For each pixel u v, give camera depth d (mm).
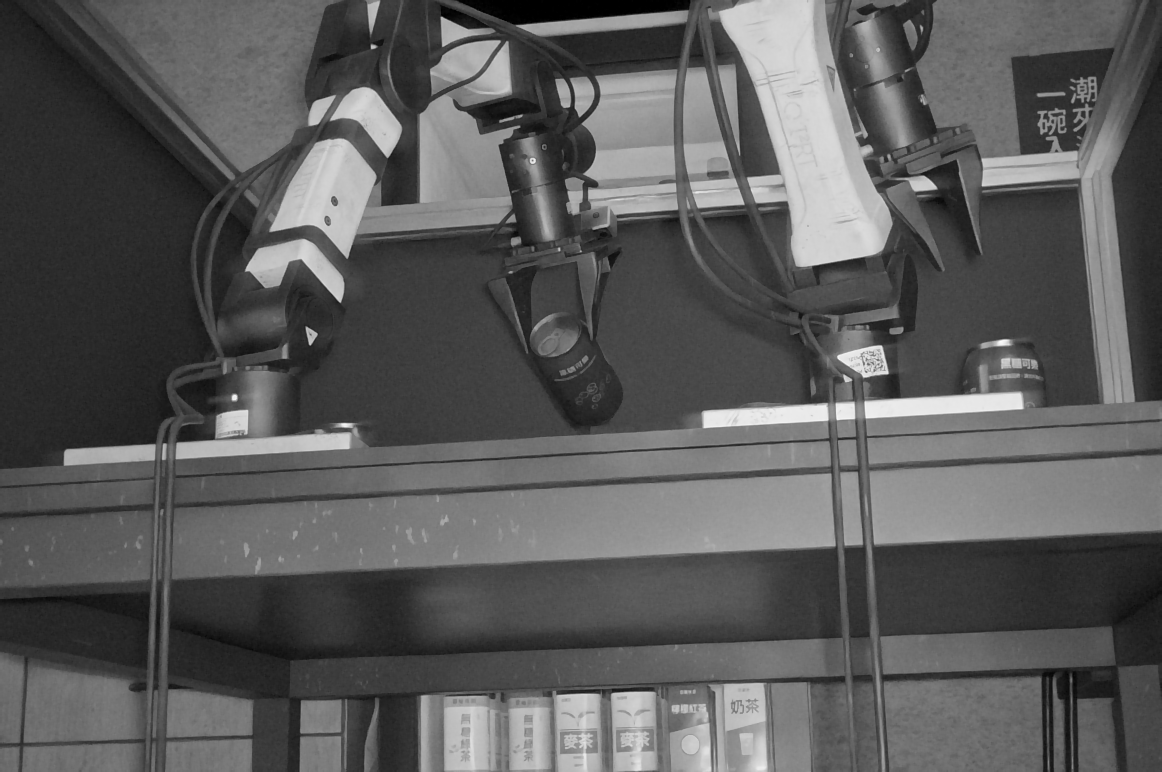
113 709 2491
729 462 1057
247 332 1244
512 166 1634
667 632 1972
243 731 2456
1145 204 1977
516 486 1078
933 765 2791
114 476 1117
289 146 1361
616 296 2288
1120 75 1880
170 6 3329
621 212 2272
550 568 1097
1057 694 2688
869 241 1157
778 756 2216
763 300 2255
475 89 1557
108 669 1712
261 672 2066
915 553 1075
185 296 2048
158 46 3312
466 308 2316
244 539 1104
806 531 1050
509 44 1574
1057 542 1046
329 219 1306
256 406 1205
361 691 2153
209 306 1250
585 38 2497
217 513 1111
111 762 2472
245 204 2198
